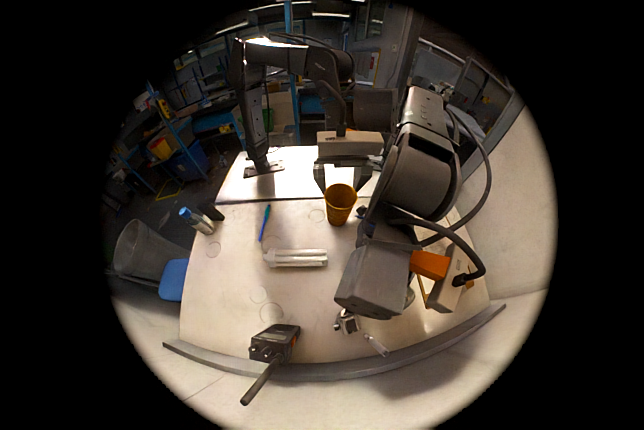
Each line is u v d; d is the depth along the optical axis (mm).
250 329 256
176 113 1469
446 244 375
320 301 300
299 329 255
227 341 233
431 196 90
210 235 367
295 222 401
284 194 492
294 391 142
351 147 169
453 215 439
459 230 406
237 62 167
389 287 97
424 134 104
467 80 932
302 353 240
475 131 863
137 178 1274
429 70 1597
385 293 94
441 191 86
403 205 108
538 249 171
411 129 106
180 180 1878
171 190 1757
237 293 295
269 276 323
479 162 388
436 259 140
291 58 144
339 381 171
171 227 1414
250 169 545
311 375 179
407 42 500
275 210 419
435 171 86
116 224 1317
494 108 1107
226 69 2353
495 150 304
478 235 431
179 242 1320
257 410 86
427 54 1322
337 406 107
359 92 158
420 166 88
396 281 100
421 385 113
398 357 204
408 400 92
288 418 82
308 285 318
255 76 222
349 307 132
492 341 124
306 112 1575
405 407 81
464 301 286
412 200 99
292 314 283
